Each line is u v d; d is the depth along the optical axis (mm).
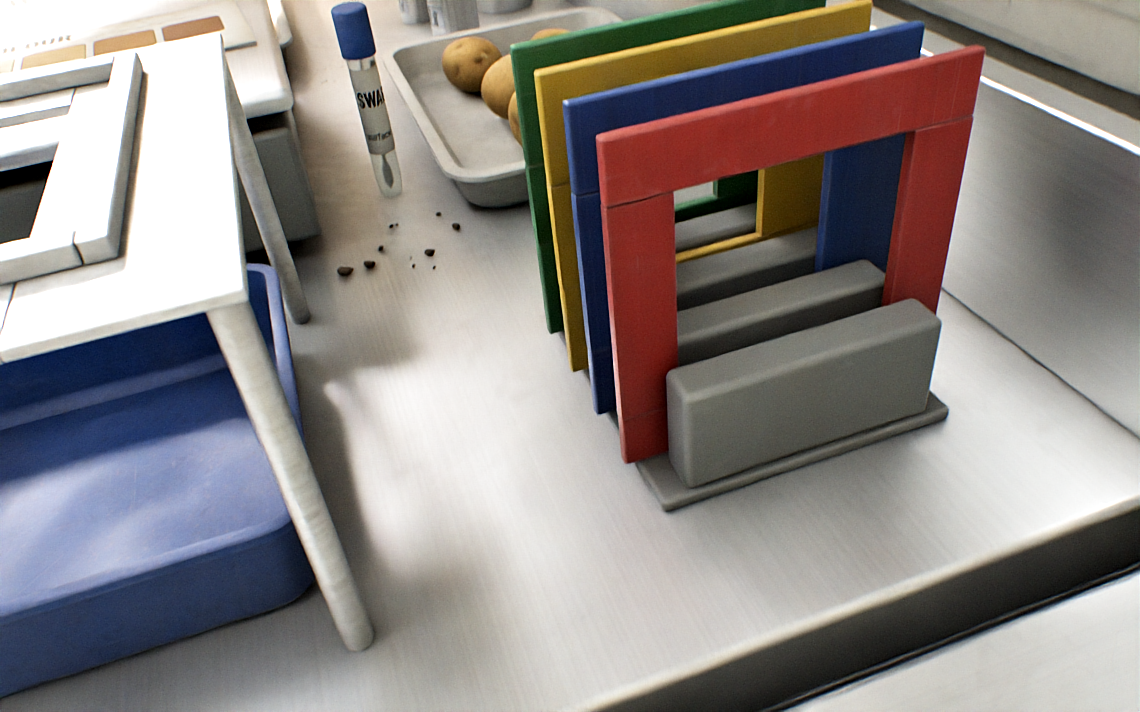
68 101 313
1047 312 350
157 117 292
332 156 594
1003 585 303
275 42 492
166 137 278
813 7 352
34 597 257
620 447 348
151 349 401
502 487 337
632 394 312
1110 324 322
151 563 264
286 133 445
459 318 429
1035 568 304
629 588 295
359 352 415
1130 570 329
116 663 291
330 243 500
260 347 215
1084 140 311
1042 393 349
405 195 538
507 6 804
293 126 511
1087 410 339
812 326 334
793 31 321
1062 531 298
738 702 288
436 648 283
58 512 346
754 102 263
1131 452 320
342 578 265
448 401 380
